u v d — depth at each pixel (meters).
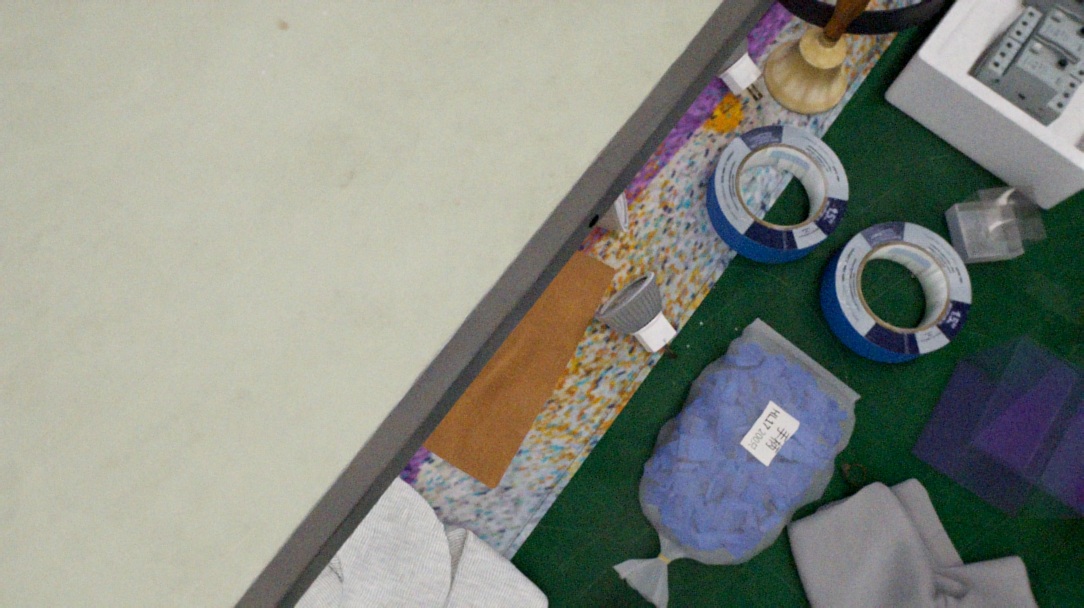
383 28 0.380
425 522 0.642
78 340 0.341
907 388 0.681
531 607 0.622
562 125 0.367
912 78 0.703
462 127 0.367
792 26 0.768
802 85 0.725
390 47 0.377
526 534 0.649
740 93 0.750
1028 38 0.699
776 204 0.723
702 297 0.700
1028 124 0.662
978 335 0.693
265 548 0.320
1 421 0.332
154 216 0.355
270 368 0.338
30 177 0.360
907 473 0.663
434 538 0.639
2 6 0.382
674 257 0.709
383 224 0.355
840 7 0.636
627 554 0.646
